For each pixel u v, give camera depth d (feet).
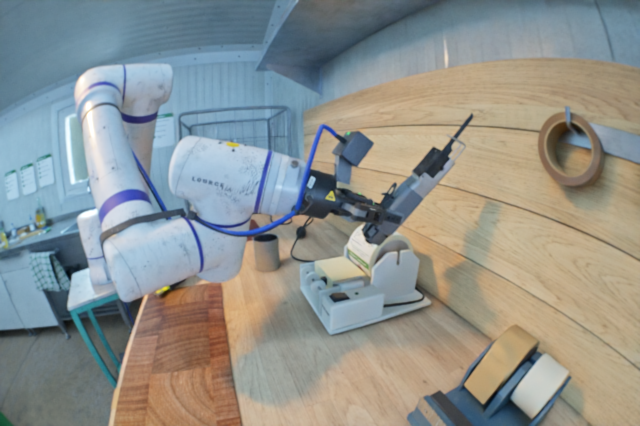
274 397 1.203
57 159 4.924
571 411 0.759
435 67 1.564
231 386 1.243
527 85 0.874
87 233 2.485
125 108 1.740
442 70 1.410
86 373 4.076
